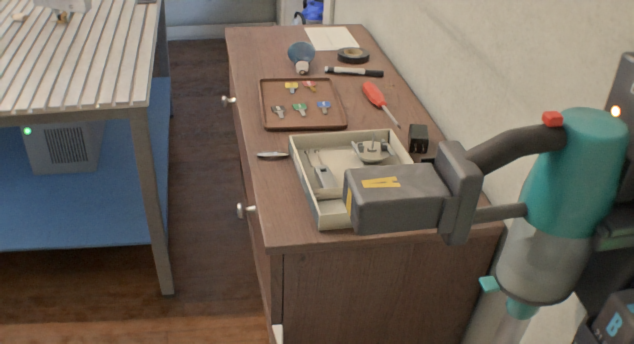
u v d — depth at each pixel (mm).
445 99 1158
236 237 2038
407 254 945
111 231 1703
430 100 1237
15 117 1318
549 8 763
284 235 897
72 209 1778
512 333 748
